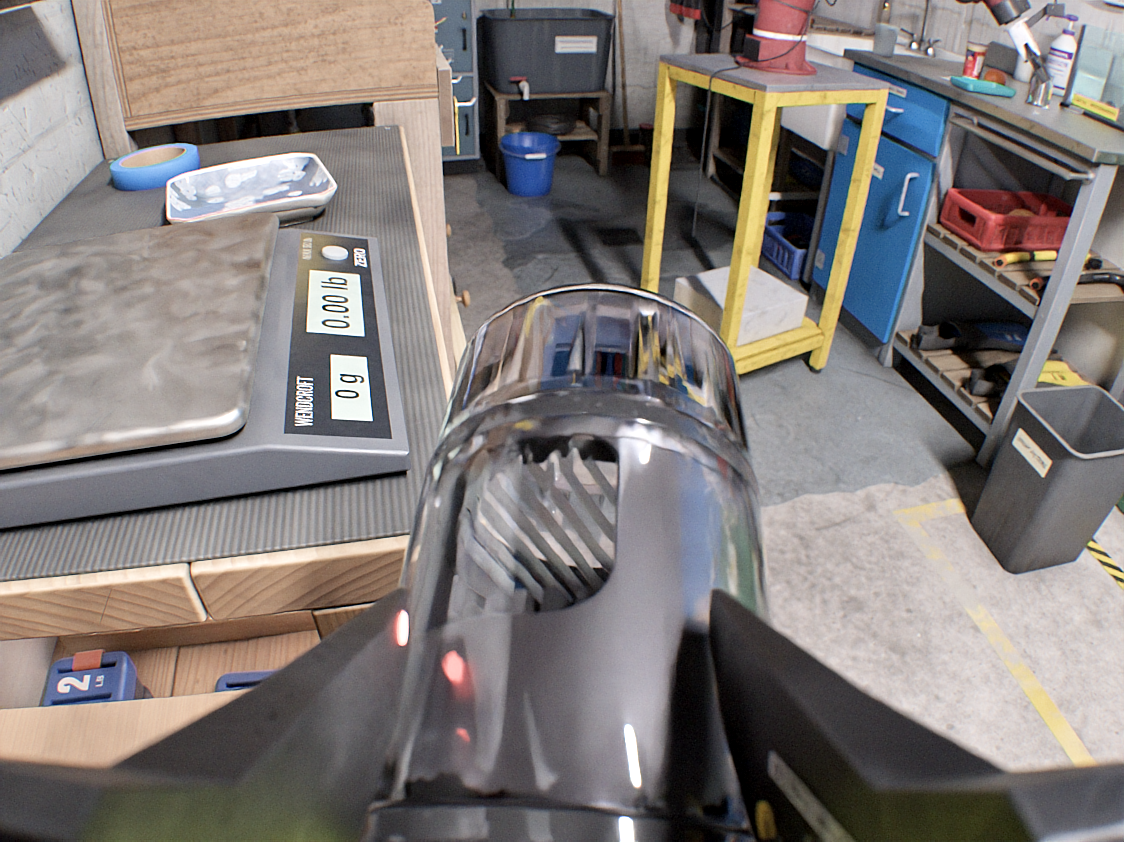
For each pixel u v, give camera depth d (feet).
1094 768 0.166
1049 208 6.386
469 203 10.914
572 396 0.507
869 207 7.086
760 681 0.314
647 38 12.543
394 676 0.365
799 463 6.064
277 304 1.424
